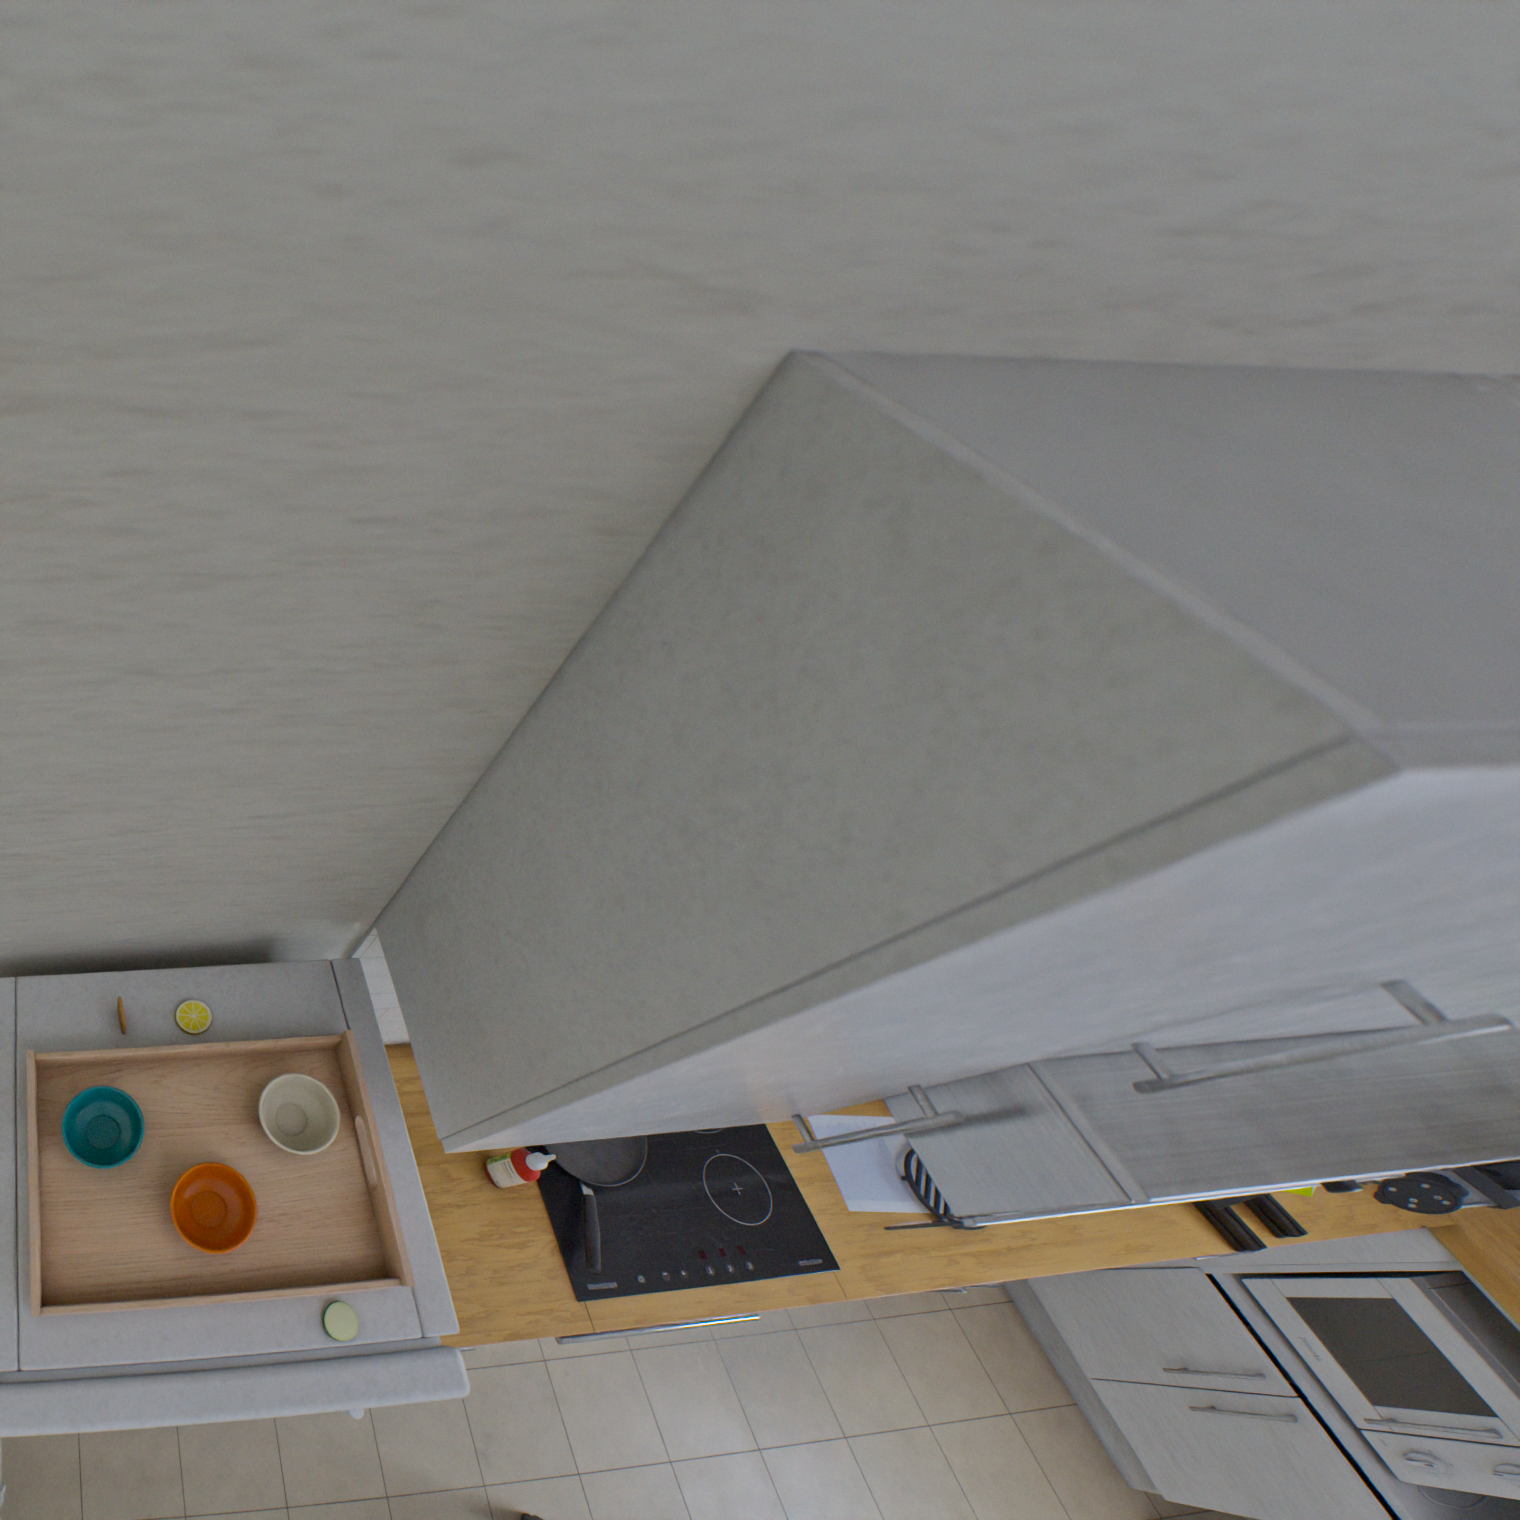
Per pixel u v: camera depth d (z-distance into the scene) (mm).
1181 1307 1510
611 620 460
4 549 412
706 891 401
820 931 335
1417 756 173
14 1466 1734
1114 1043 495
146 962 974
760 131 254
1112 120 250
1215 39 230
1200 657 204
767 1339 1841
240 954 969
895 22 228
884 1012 359
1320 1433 1310
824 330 317
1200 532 234
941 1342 1820
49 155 257
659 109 249
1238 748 198
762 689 357
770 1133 1278
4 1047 826
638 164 263
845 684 315
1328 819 192
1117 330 317
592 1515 1649
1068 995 356
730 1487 1668
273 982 867
